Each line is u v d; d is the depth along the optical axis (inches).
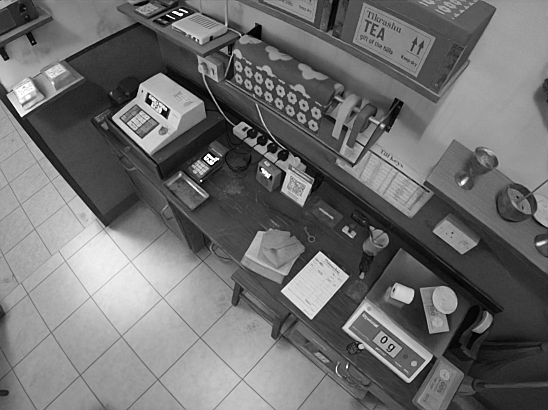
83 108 52.60
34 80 40.88
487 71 22.19
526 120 22.29
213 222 44.17
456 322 34.52
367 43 20.56
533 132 22.43
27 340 62.40
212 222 44.16
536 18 17.10
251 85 37.47
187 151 47.56
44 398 56.69
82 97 50.96
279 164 49.05
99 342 64.33
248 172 48.90
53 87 40.04
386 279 36.93
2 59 35.72
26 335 62.93
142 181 60.76
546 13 16.40
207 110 49.77
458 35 15.86
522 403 49.15
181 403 59.71
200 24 37.52
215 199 46.08
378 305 35.26
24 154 89.54
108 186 71.00
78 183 62.75
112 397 58.78
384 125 29.83
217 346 66.37
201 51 36.14
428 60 18.31
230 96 52.11
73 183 61.31
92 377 60.35
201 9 38.87
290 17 23.35
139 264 74.51
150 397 59.69
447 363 35.63
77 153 57.83
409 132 32.26
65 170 57.57
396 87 29.67
